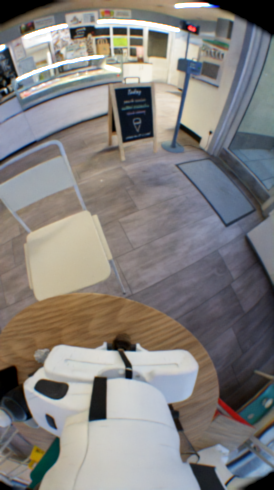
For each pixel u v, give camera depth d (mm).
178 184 1401
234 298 1028
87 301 339
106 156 1563
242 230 1229
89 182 1420
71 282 632
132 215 1277
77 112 1701
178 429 141
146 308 333
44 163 488
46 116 1489
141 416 61
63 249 683
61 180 581
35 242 698
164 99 2467
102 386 89
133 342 308
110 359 172
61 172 552
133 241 1198
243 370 810
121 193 1360
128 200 1331
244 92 663
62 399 75
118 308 334
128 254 1163
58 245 690
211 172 1478
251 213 1299
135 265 1134
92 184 1409
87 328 319
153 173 1452
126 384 95
